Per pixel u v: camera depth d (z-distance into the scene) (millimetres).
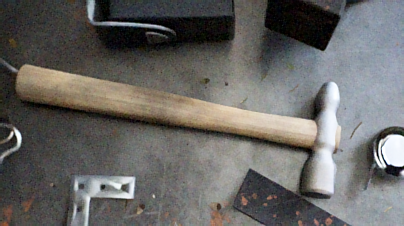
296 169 380
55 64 390
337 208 375
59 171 375
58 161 376
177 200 373
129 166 377
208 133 383
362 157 383
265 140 383
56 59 391
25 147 377
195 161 379
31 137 379
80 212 366
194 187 375
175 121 364
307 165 358
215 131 383
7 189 371
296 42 398
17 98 384
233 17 352
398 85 394
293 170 380
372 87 393
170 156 379
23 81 361
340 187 378
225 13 350
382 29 402
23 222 367
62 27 395
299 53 397
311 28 325
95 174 375
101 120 383
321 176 348
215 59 394
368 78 394
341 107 389
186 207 372
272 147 382
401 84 394
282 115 387
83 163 376
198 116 362
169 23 357
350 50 398
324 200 376
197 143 381
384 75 395
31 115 382
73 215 365
